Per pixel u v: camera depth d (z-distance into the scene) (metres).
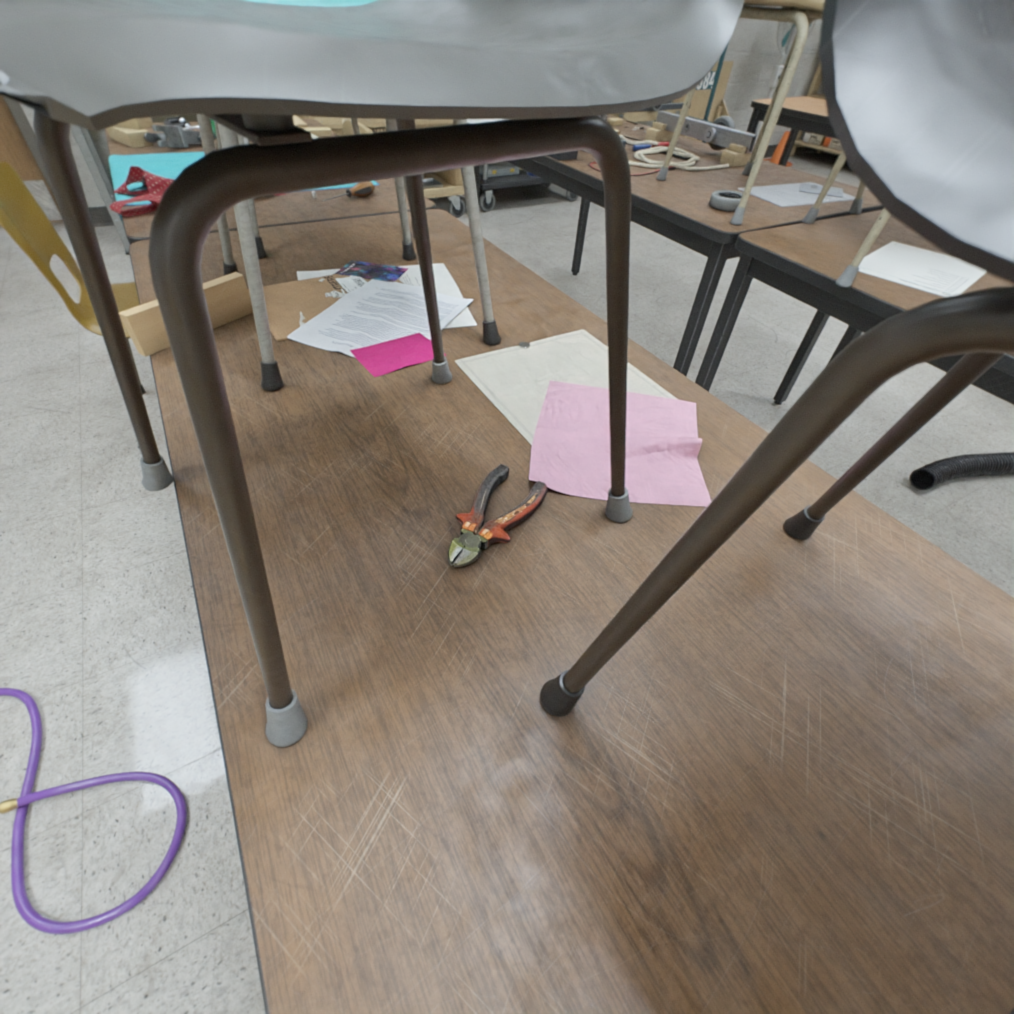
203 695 1.185
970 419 2.115
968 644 0.500
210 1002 0.839
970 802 0.401
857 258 1.089
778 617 0.512
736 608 0.517
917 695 0.460
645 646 0.483
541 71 0.236
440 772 0.398
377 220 1.298
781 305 2.836
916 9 0.137
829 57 0.138
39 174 3.035
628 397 0.777
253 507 0.587
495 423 0.720
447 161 0.272
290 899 0.341
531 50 0.253
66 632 1.283
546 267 3.091
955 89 0.131
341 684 0.445
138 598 1.359
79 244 0.417
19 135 2.908
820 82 5.058
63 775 1.060
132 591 1.373
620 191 0.359
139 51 0.155
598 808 0.386
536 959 0.325
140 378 2.076
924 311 0.168
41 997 0.838
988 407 2.183
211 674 0.447
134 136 1.650
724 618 0.508
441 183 3.546
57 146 0.373
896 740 0.431
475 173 2.382
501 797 0.388
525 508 0.583
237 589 0.509
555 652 0.474
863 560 0.569
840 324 2.695
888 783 0.407
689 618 0.507
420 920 0.336
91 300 0.449
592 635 0.489
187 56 0.160
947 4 0.143
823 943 0.337
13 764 1.072
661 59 0.284
